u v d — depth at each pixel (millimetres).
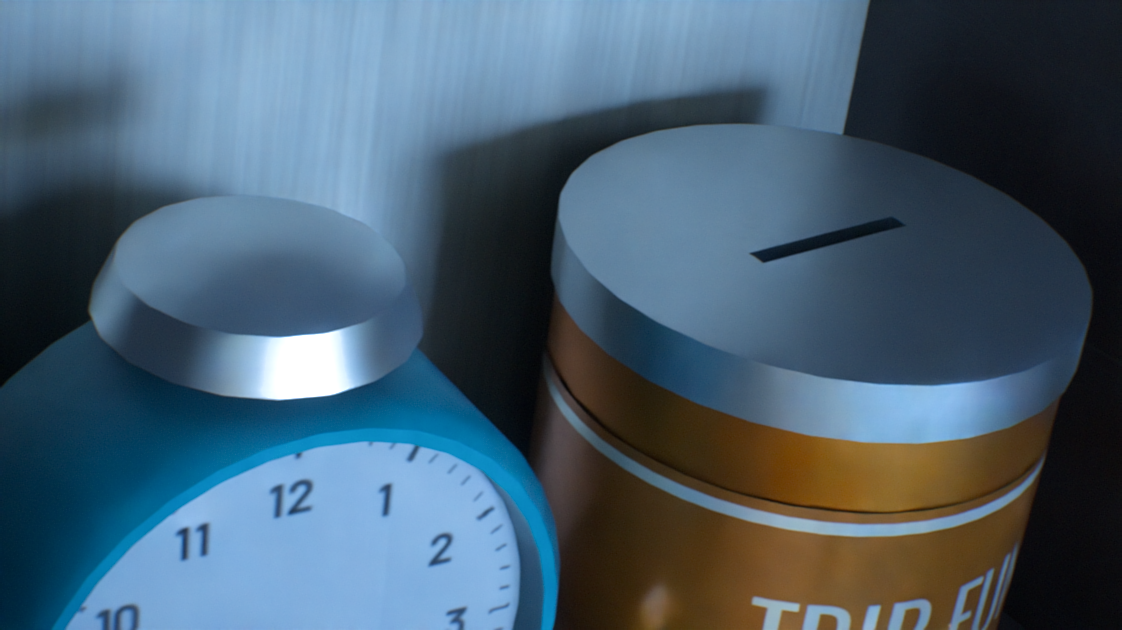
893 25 441
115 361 309
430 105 388
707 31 421
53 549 291
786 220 382
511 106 400
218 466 293
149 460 293
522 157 407
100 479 294
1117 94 401
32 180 345
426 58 383
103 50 342
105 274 303
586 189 382
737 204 385
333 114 376
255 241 301
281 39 362
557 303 379
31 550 294
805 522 354
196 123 360
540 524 329
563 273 369
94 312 302
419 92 385
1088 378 420
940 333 356
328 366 294
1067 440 427
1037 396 358
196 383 291
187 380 291
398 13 375
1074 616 435
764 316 353
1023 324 362
